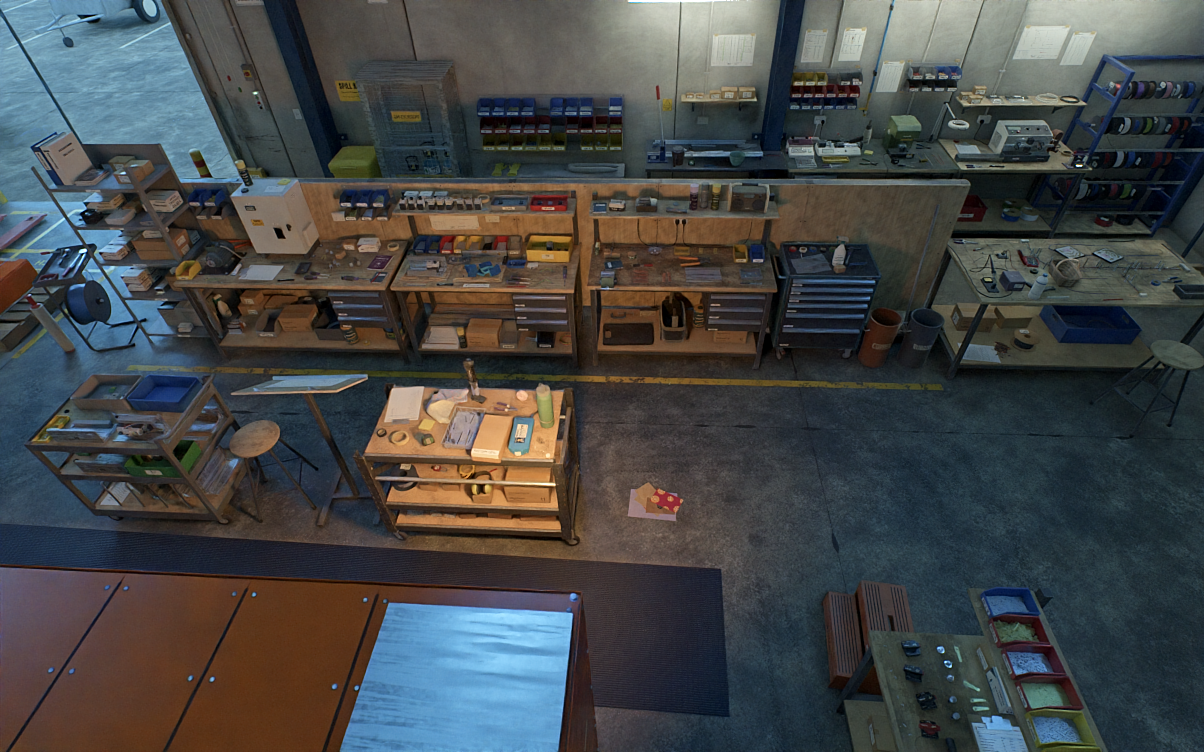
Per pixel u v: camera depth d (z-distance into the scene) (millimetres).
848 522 4410
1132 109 6514
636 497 4613
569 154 7240
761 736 3445
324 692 1659
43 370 5840
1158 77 6293
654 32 6311
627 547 4317
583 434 5076
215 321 5844
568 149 7189
